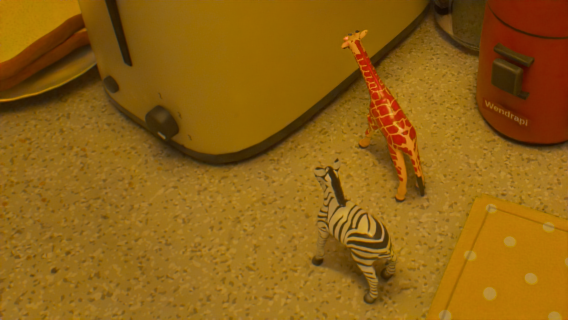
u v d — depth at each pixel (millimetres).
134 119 560
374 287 441
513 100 530
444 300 451
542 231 490
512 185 526
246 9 472
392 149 494
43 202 511
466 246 480
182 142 528
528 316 445
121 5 481
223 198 515
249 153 534
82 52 622
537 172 536
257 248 484
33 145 551
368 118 515
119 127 566
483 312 446
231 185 524
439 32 658
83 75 611
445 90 601
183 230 494
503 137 562
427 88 602
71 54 622
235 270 471
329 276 469
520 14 489
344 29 561
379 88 503
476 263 470
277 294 459
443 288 457
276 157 544
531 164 541
